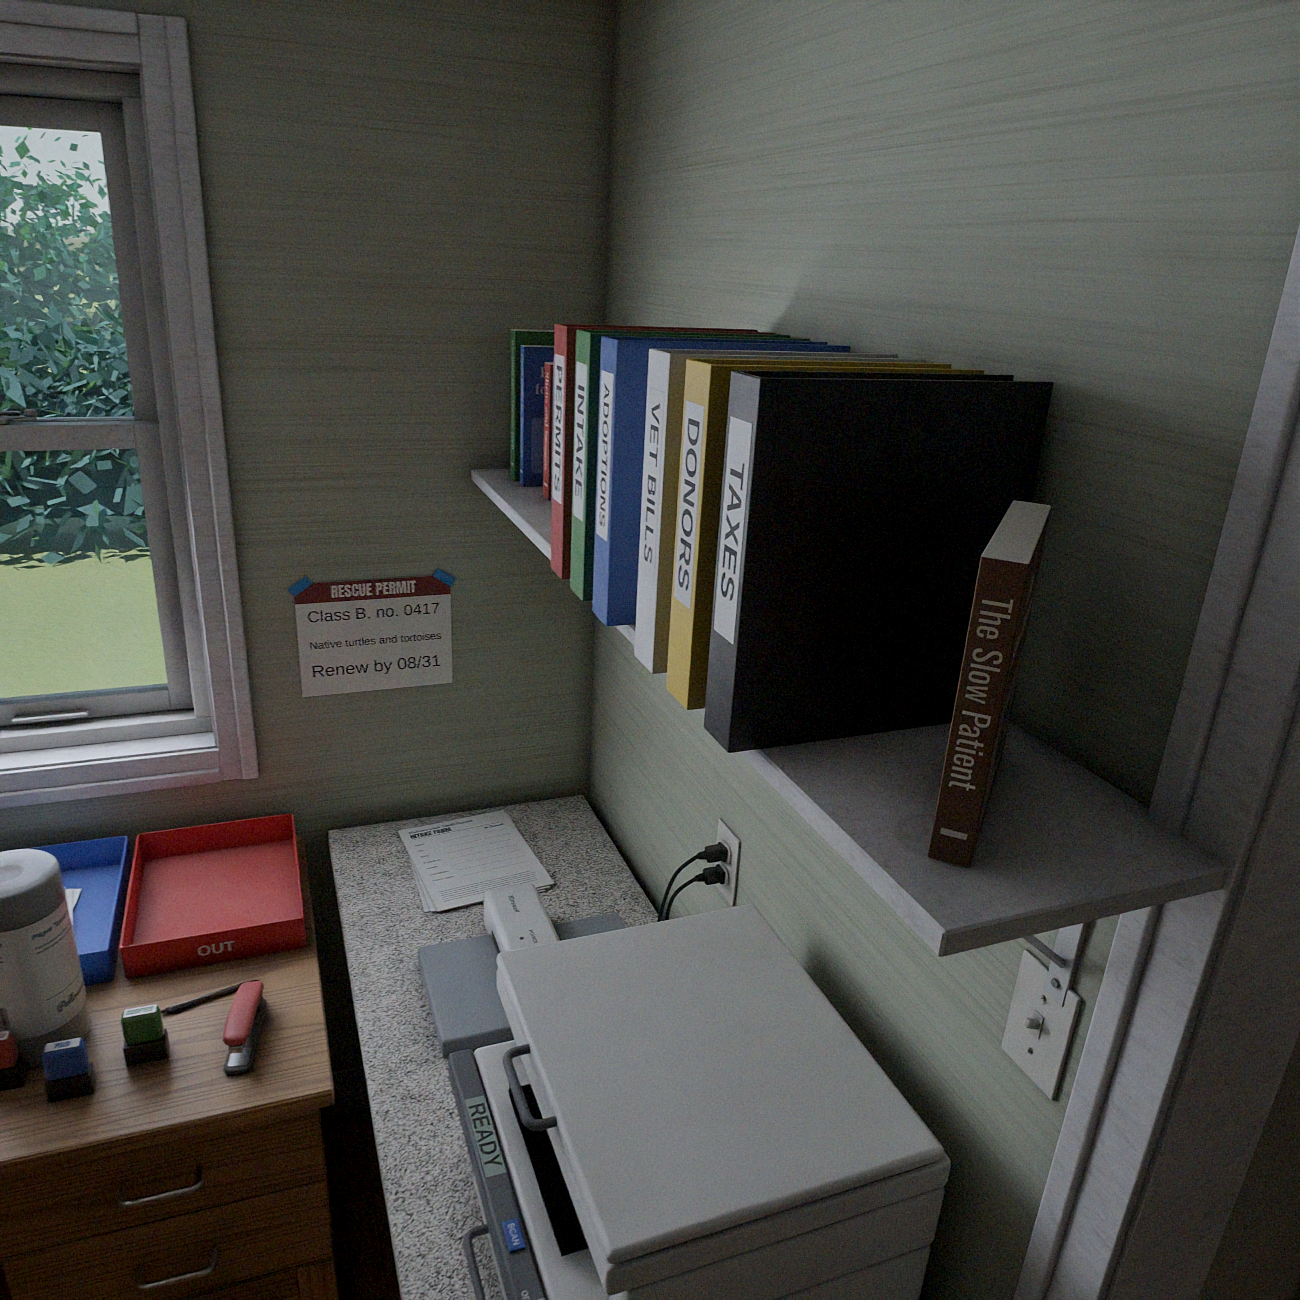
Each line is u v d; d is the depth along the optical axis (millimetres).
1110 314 751
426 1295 1086
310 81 1516
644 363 981
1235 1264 1180
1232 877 682
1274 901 701
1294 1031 780
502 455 1832
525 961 1156
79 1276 1340
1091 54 744
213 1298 1432
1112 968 782
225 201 1533
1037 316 822
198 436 1628
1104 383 763
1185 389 696
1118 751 782
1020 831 715
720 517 781
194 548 1689
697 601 844
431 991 1492
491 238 1691
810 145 1120
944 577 821
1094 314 766
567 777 2130
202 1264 1407
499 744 2043
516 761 2071
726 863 1499
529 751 2074
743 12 1235
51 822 1775
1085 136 757
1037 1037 888
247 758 1845
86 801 1784
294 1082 1357
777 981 1145
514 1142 1080
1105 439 767
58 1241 1309
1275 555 632
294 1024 1459
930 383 751
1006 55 826
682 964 1165
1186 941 722
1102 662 789
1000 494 812
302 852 1875
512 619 1955
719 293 1367
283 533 1742
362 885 1788
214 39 1454
